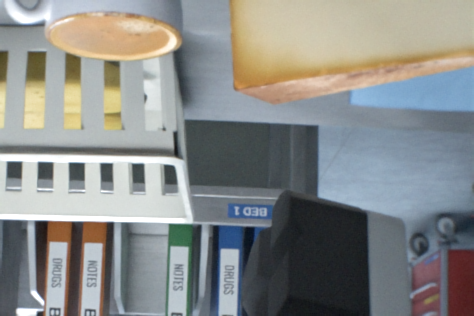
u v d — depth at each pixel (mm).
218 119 816
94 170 787
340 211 125
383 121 797
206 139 2360
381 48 337
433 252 5475
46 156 609
